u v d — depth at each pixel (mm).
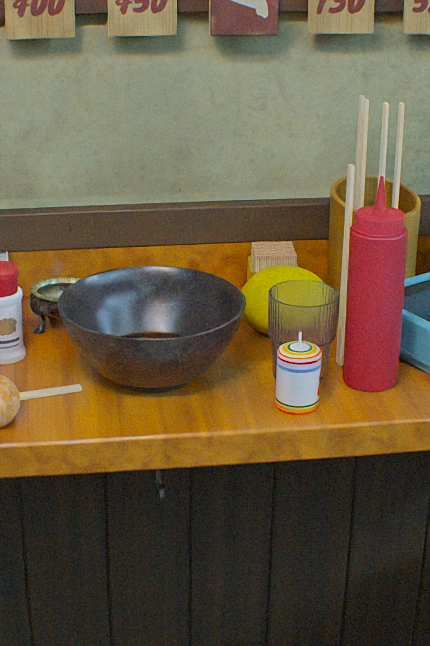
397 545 1550
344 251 1127
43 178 1281
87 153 1277
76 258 1306
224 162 1303
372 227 1055
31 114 1250
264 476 1475
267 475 1475
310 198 1332
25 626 1519
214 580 1530
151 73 1251
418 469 1505
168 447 1044
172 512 1477
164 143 1285
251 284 1209
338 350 1169
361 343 1100
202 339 1053
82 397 1102
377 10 1239
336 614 1583
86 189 1293
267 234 1324
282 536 1517
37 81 1237
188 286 1190
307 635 1591
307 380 1063
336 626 1592
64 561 1485
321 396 1110
